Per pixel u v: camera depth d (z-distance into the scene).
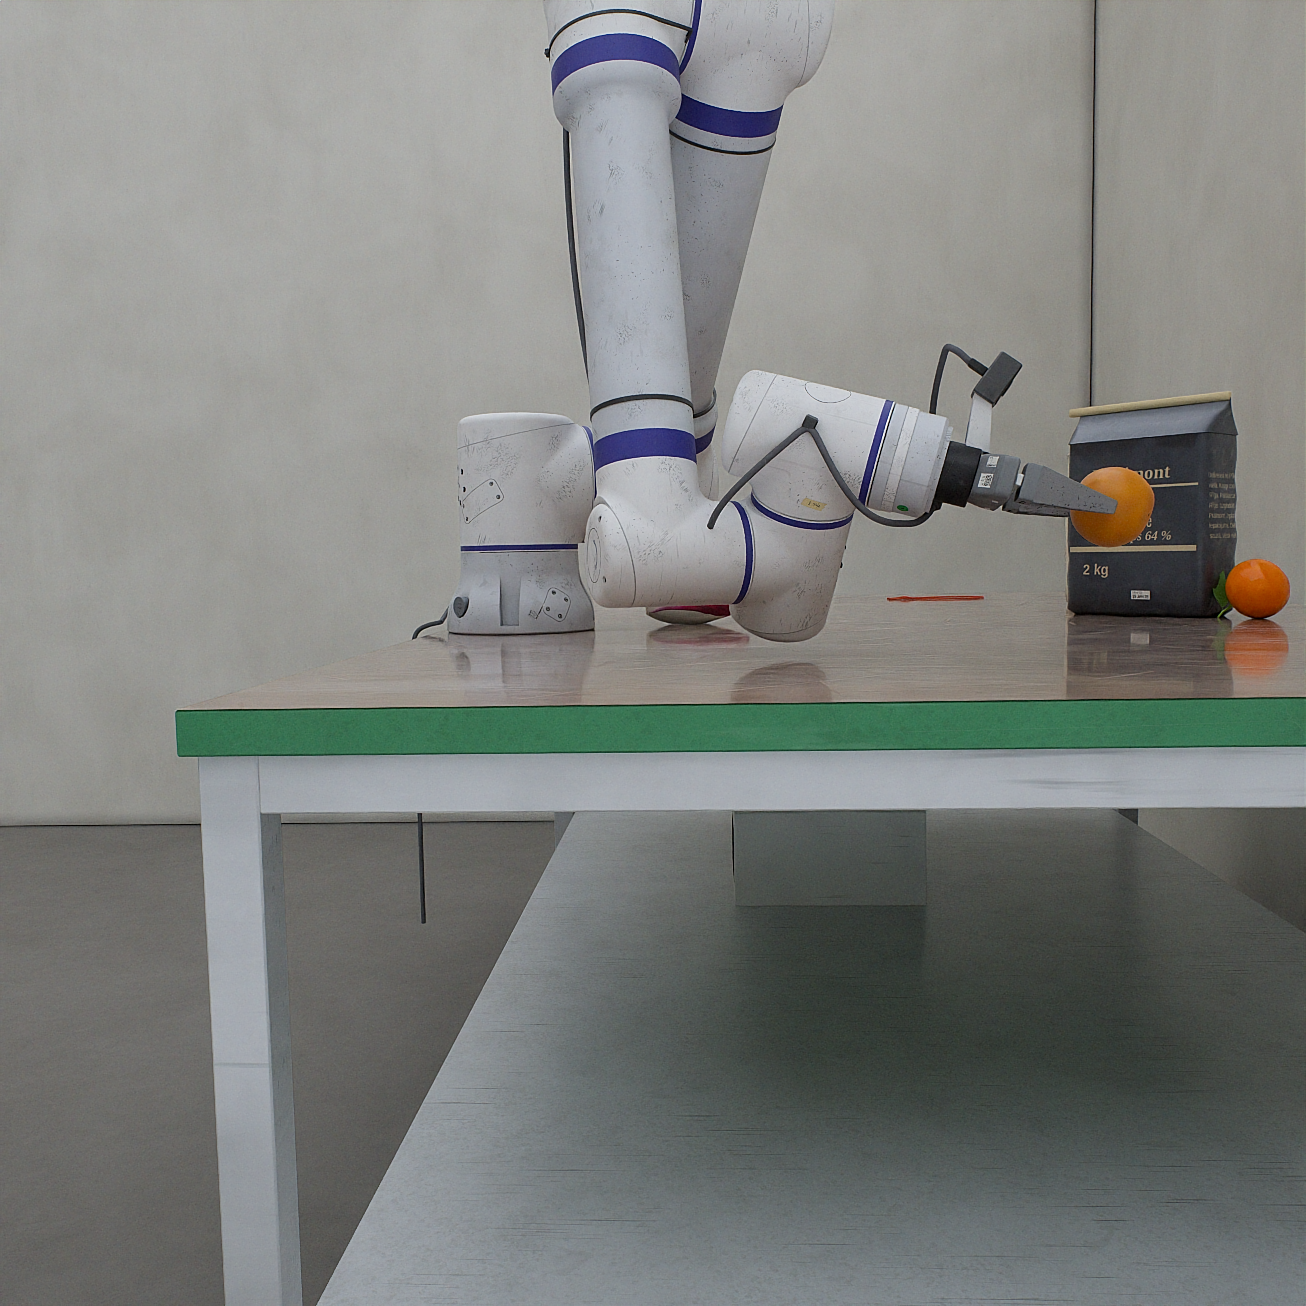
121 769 3.773
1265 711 0.792
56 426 3.691
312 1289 1.363
